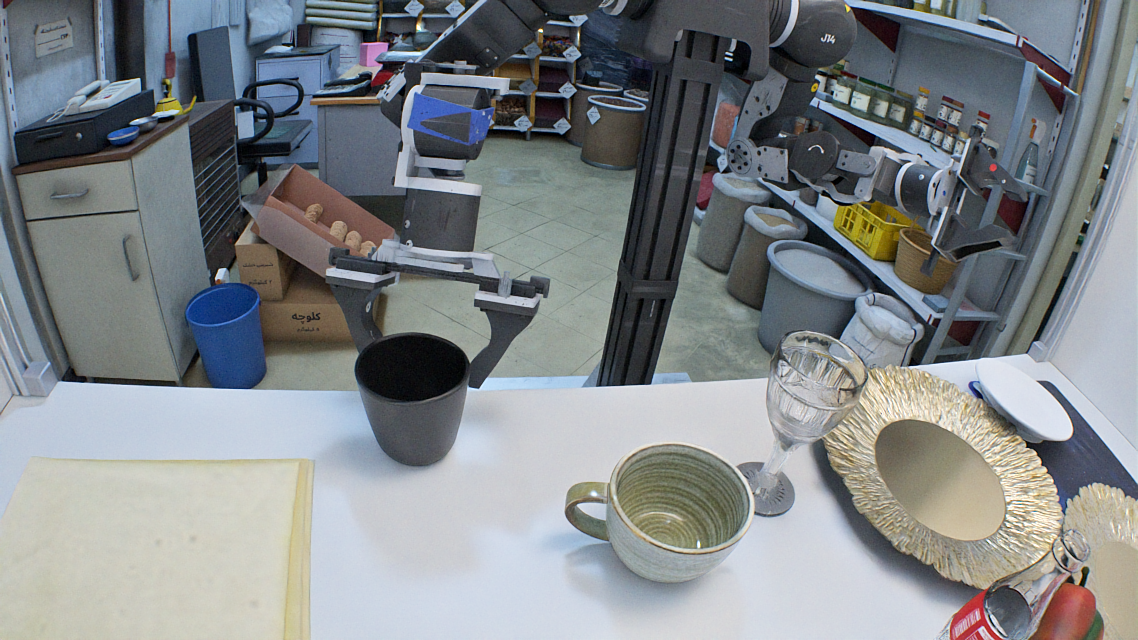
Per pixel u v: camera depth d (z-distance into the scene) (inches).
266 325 69.11
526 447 18.07
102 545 10.85
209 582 11.09
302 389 63.54
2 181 37.12
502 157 150.70
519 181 134.38
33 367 15.28
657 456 15.31
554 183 135.92
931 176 18.11
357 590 12.67
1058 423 19.73
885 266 69.51
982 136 57.27
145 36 63.64
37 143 38.28
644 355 30.15
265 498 13.83
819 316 73.23
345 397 18.93
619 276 29.43
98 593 9.62
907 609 12.87
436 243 15.31
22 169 38.54
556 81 157.77
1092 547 13.35
